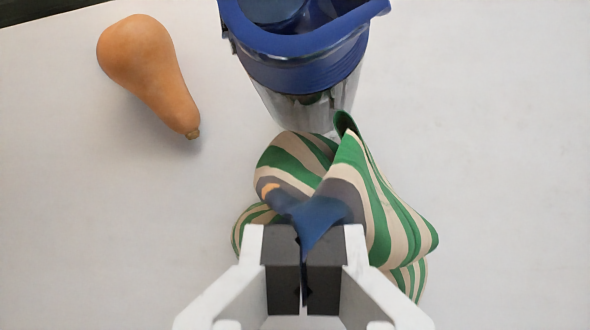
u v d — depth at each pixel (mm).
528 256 418
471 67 442
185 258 442
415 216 231
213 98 458
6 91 477
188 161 453
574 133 428
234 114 455
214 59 463
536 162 427
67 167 462
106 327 440
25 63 479
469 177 430
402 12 454
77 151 463
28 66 478
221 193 447
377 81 448
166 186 451
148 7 475
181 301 437
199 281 438
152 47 410
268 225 125
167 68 421
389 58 450
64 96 471
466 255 422
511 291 416
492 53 442
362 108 446
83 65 473
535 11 444
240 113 454
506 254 420
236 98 457
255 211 298
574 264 414
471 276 420
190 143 455
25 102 474
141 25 408
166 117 427
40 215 458
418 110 441
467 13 449
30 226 457
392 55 450
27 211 459
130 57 404
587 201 420
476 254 422
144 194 452
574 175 423
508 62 440
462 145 434
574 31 439
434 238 241
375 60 450
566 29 440
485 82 440
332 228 123
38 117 470
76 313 444
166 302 438
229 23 196
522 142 430
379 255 179
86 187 458
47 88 473
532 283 415
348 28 186
